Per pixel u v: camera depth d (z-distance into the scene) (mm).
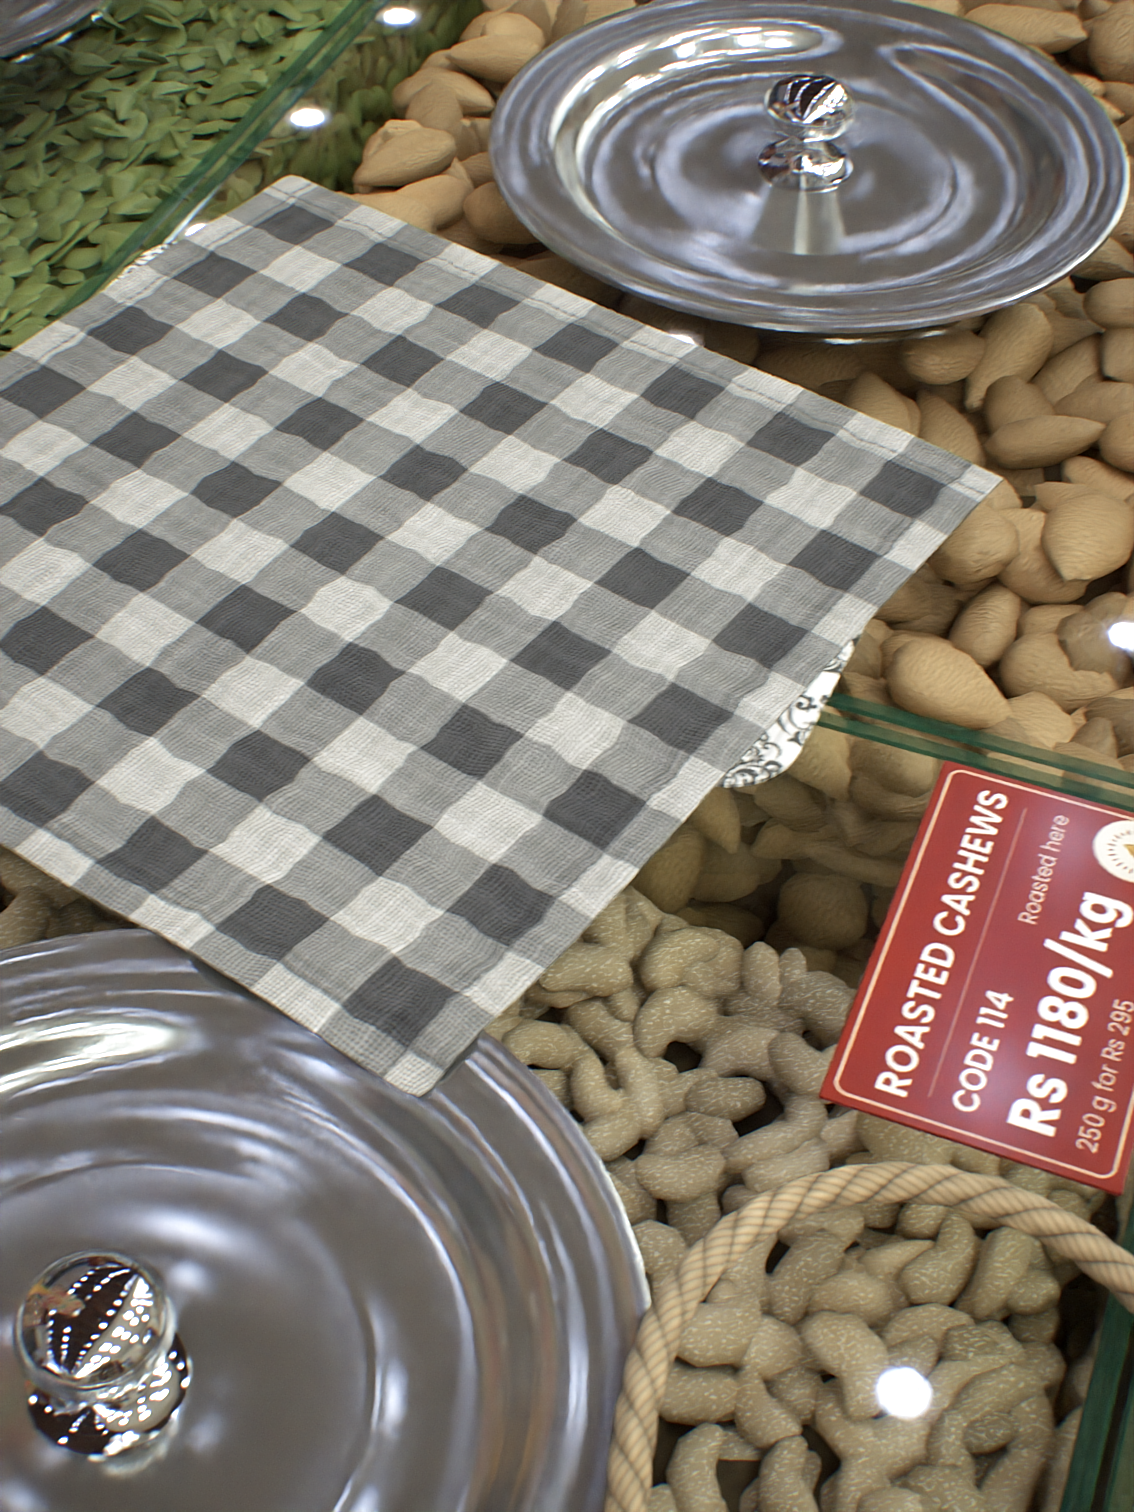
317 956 437
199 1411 381
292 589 516
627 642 505
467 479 545
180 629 507
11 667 498
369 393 569
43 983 435
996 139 681
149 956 440
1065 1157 411
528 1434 373
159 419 560
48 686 494
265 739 484
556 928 448
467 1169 410
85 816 467
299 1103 428
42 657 501
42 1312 364
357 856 460
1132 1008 435
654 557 526
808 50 713
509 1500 365
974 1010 435
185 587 516
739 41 712
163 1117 426
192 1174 416
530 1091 418
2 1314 394
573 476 547
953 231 645
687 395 571
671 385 574
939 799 474
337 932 443
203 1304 396
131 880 454
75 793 472
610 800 472
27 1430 378
